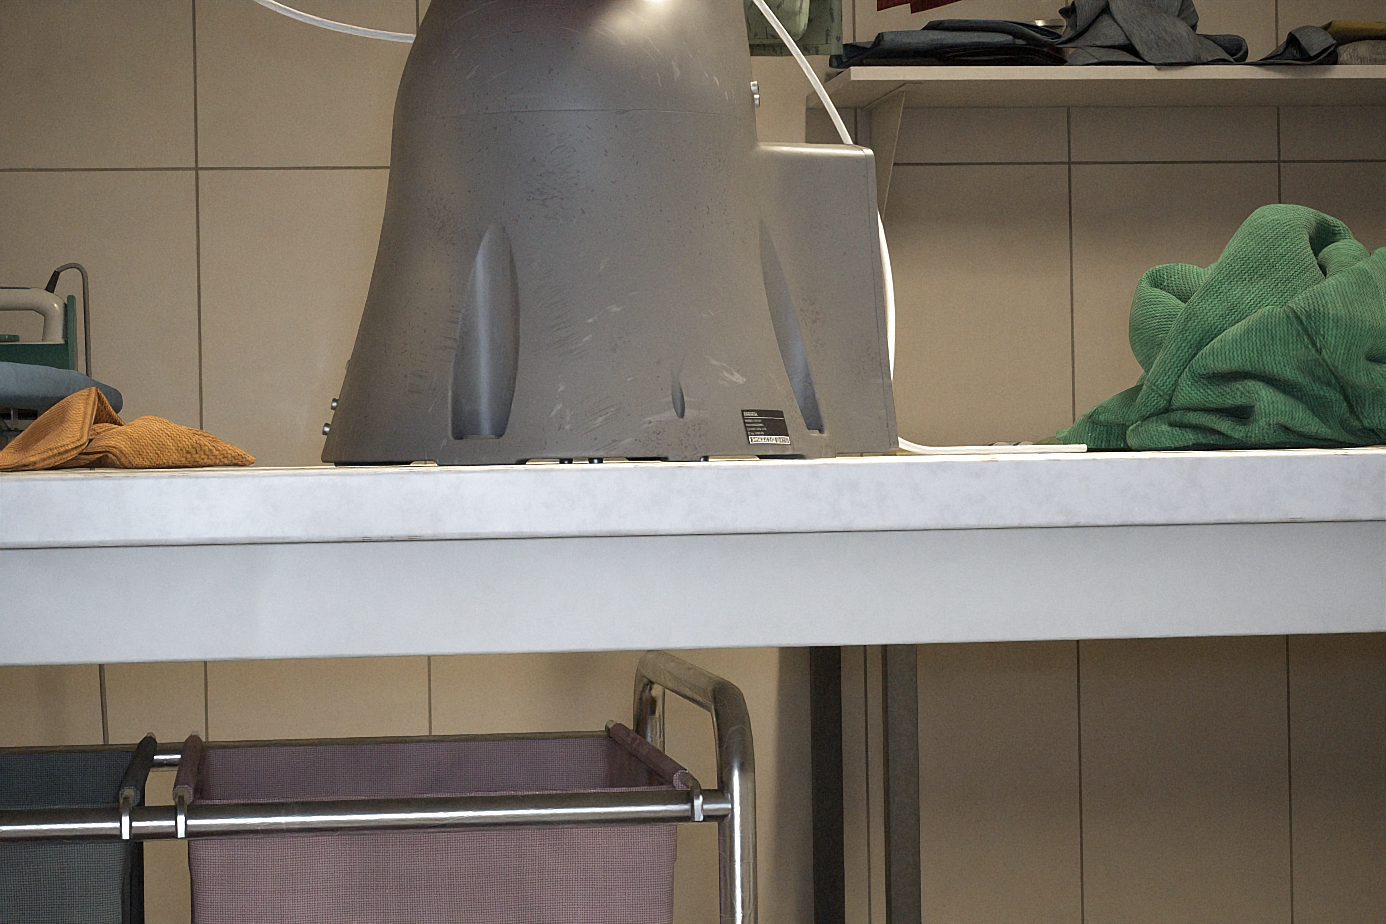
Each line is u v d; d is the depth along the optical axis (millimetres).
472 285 1534
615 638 1377
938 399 4817
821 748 4725
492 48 1549
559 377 1510
